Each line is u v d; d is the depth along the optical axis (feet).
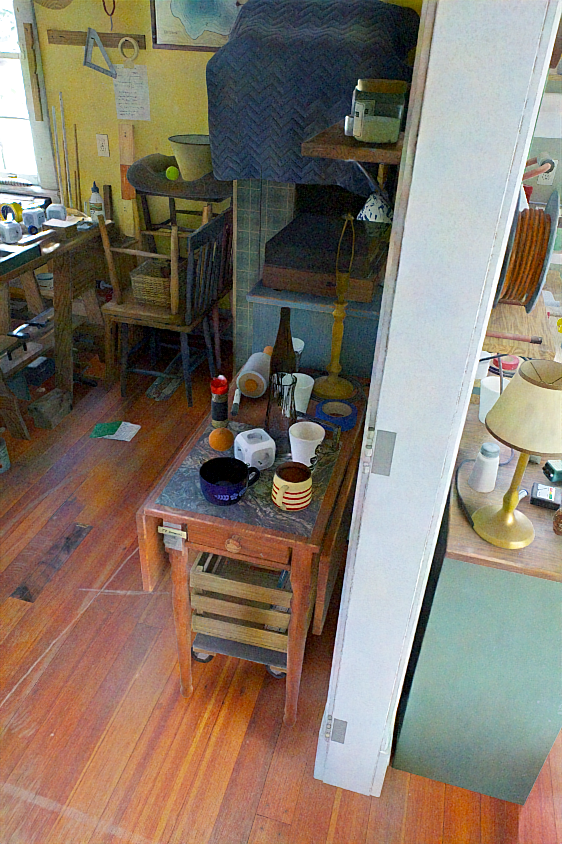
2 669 6.128
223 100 7.707
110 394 10.692
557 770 5.512
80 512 8.116
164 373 10.289
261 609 5.685
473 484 4.547
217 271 10.296
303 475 4.662
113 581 7.146
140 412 10.242
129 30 10.393
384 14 7.151
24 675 6.083
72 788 5.212
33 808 5.068
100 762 5.403
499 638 4.358
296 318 6.471
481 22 2.385
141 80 10.743
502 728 4.822
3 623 6.590
